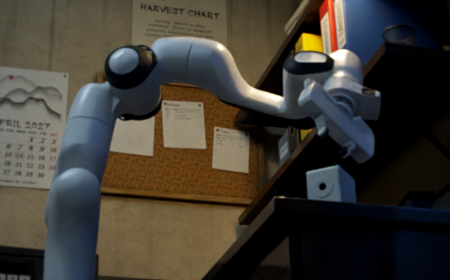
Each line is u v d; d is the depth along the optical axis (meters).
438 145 2.307
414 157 2.606
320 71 2.093
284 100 2.173
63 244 1.989
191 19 3.557
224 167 3.328
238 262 1.934
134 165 3.244
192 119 3.372
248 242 1.820
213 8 3.603
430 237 1.760
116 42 3.434
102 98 2.161
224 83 2.179
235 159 3.353
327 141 2.618
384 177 2.787
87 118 2.126
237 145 3.378
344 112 2.016
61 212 1.985
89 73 3.354
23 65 3.298
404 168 2.661
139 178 3.229
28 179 3.132
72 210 1.976
